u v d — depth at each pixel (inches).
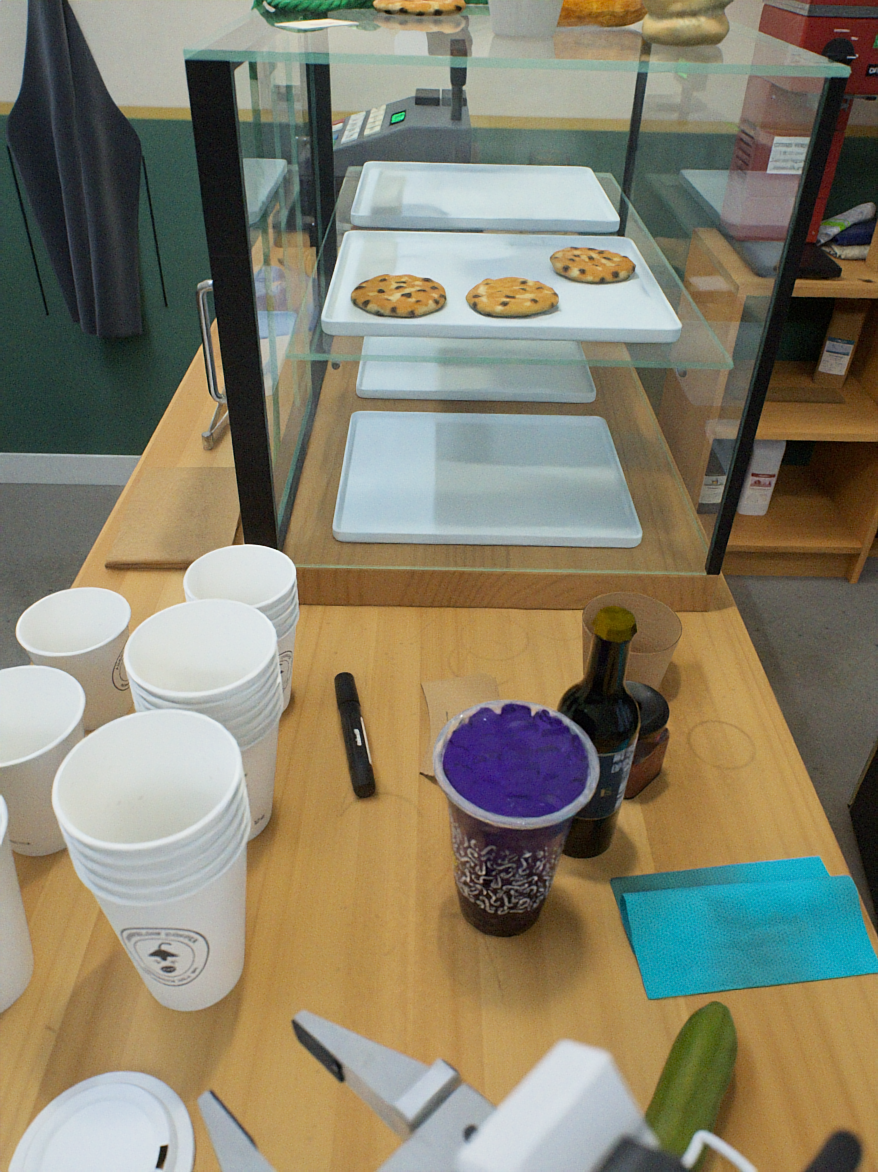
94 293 91.65
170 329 98.88
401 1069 13.97
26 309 97.56
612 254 35.45
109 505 106.45
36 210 91.17
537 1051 21.13
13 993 21.55
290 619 27.30
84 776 19.18
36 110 85.92
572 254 35.32
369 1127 19.73
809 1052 21.26
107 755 19.64
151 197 90.74
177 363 101.22
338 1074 14.55
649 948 22.96
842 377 94.23
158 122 86.68
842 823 71.62
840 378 94.29
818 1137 19.78
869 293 78.65
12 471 108.92
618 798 24.24
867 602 94.81
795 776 28.06
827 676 85.43
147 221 92.12
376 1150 19.37
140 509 38.28
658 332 29.53
